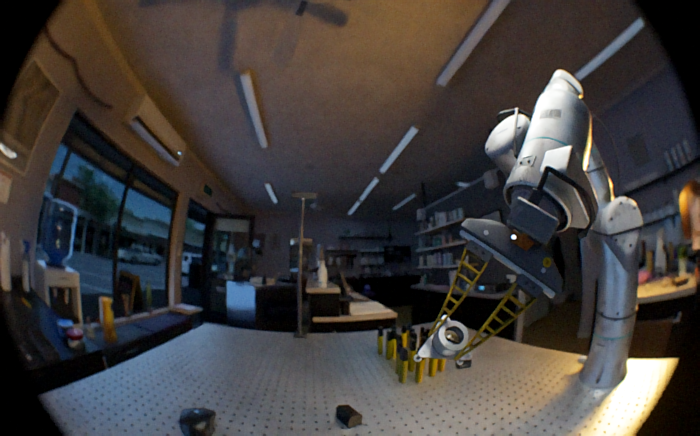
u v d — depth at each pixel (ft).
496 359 1.455
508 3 1.786
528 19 1.910
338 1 2.640
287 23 2.441
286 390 1.280
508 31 2.500
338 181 12.090
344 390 1.352
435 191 13.445
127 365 0.746
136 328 3.229
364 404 1.138
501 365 1.305
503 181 5.857
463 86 4.707
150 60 2.735
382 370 1.712
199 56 3.347
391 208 17.709
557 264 9.809
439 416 0.866
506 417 0.613
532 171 0.515
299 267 3.014
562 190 0.420
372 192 13.891
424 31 3.226
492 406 0.787
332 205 16.884
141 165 4.709
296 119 6.598
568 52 2.052
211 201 10.776
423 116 6.324
